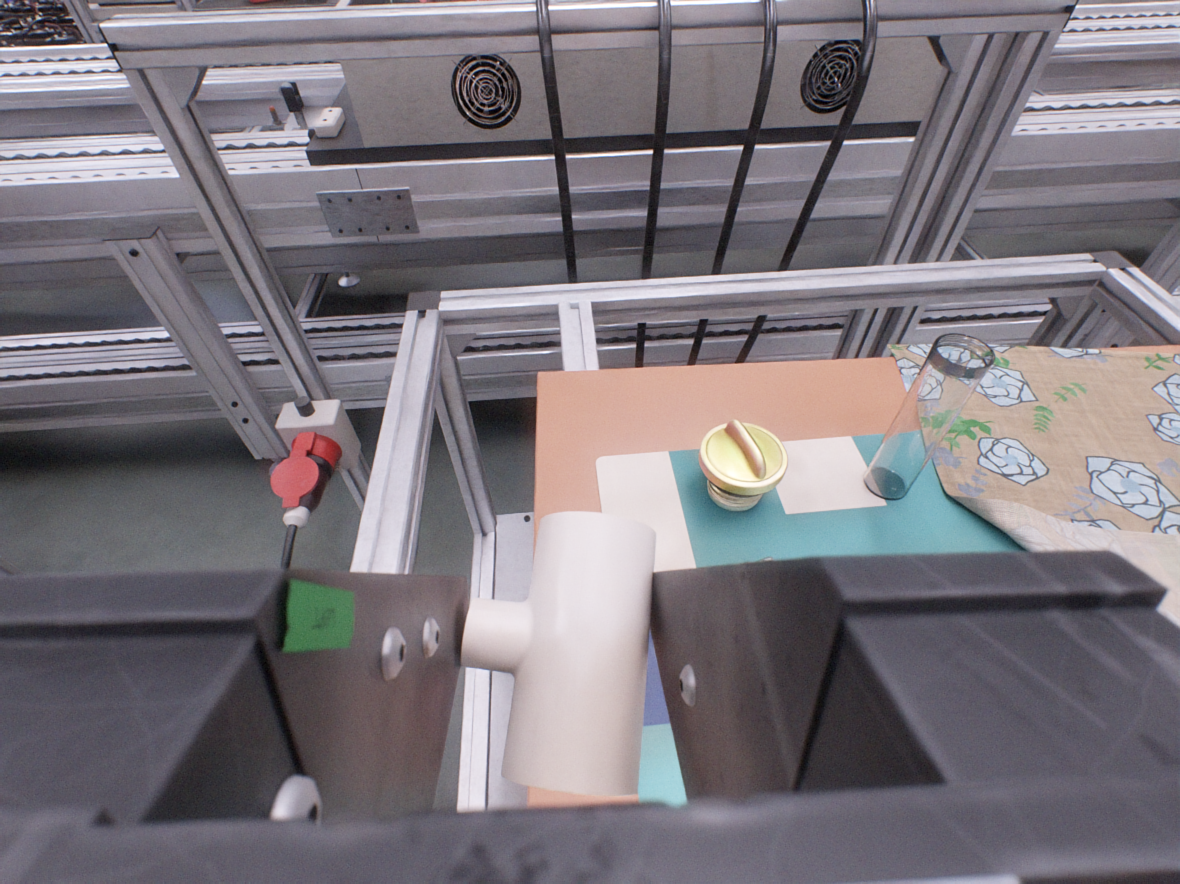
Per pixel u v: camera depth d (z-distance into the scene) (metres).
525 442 1.558
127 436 1.594
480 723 0.645
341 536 1.370
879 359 0.466
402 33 0.621
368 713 0.063
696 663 0.088
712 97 0.963
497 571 0.767
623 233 1.774
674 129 0.996
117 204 0.997
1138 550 0.345
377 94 0.921
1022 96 0.709
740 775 0.067
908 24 0.643
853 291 0.556
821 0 0.620
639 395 0.442
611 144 1.006
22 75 1.393
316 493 0.914
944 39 0.658
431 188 1.020
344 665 0.056
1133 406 0.425
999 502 0.347
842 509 0.367
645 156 1.009
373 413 1.639
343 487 1.466
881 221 1.814
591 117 0.971
